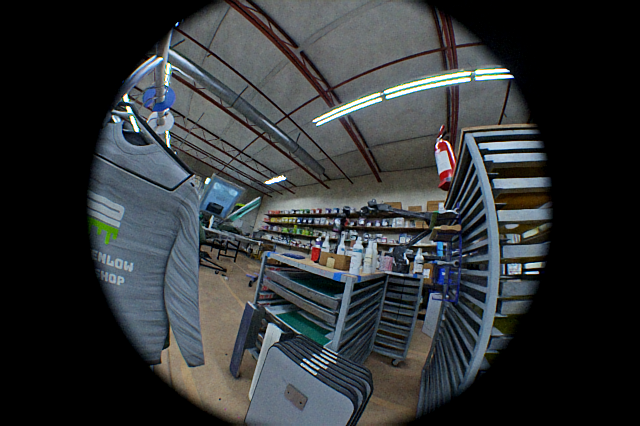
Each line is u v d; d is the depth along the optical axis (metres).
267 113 2.606
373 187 3.914
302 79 1.832
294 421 0.192
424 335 1.246
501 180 0.264
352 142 3.089
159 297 0.220
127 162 0.165
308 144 3.426
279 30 1.080
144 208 0.211
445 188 0.776
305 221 4.540
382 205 1.068
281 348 0.408
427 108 1.752
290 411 0.223
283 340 0.521
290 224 5.120
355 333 0.689
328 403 0.215
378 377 0.654
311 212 4.628
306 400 0.239
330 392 0.239
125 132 0.153
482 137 0.323
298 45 1.312
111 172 0.134
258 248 6.354
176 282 0.257
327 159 3.865
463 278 0.513
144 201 0.211
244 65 1.564
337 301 0.561
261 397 0.287
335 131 2.857
